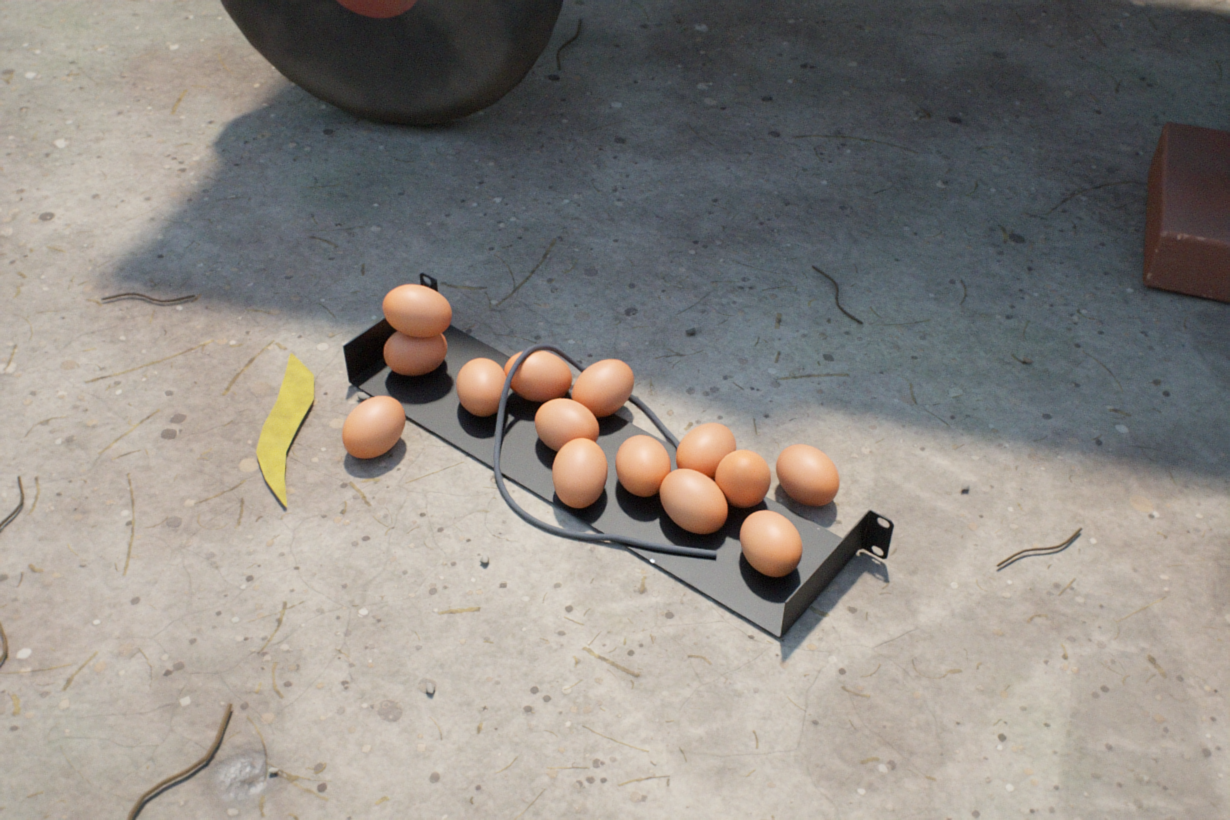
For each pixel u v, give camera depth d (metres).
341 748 0.942
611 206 1.416
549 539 1.084
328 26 1.439
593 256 1.354
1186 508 1.123
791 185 1.450
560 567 1.064
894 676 0.996
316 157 1.471
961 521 1.108
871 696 0.983
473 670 0.992
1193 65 1.654
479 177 1.450
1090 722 0.971
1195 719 0.975
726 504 1.076
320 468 1.135
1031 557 1.082
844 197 1.436
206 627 1.015
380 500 1.111
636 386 1.217
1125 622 1.037
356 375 1.211
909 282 1.334
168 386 1.204
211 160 1.462
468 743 0.947
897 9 1.742
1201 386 1.233
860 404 1.206
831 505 1.118
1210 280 1.304
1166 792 0.931
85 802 0.908
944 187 1.453
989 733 0.963
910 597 1.050
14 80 1.571
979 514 1.114
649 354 1.249
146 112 1.528
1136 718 0.974
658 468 1.086
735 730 0.960
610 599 1.042
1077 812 0.919
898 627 1.029
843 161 1.486
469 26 1.398
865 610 1.040
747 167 1.474
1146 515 1.117
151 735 0.947
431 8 1.396
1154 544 1.094
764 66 1.631
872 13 1.733
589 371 1.161
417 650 1.004
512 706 0.970
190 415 1.178
